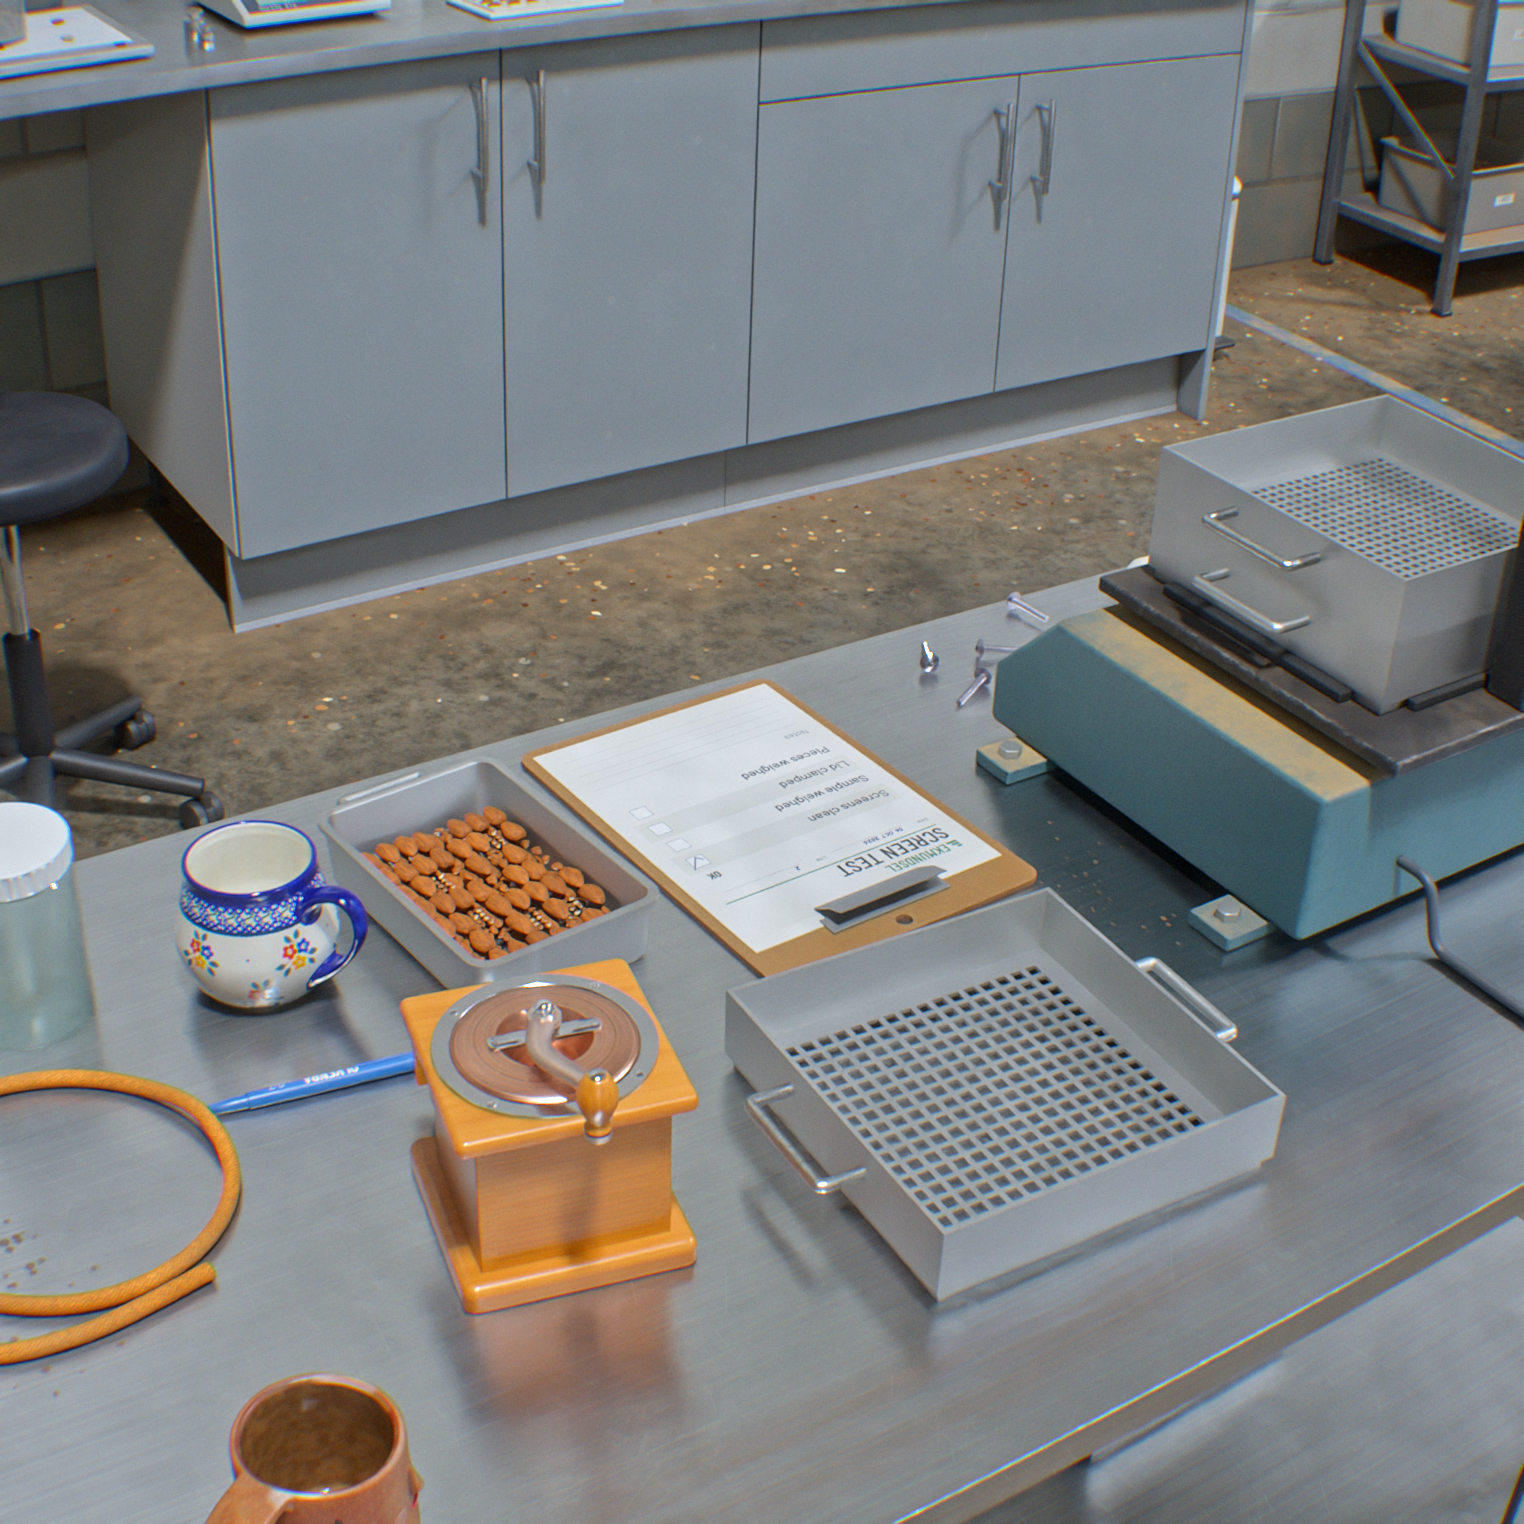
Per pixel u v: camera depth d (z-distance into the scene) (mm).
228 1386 1081
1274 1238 1207
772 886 1483
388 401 3259
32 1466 1026
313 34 2985
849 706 1704
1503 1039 1369
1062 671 1577
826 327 3654
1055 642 1576
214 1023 1336
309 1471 1011
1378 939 1461
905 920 1462
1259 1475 1759
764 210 3477
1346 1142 1279
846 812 1566
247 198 2983
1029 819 1575
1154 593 1558
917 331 3767
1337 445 1633
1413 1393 1839
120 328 3529
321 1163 1232
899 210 3625
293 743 3090
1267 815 1425
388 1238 1182
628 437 3534
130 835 2871
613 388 3475
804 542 3712
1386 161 5027
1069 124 3741
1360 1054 1352
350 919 1315
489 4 3112
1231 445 1566
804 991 1329
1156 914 1478
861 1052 1323
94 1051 1306
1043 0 3586
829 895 1476
